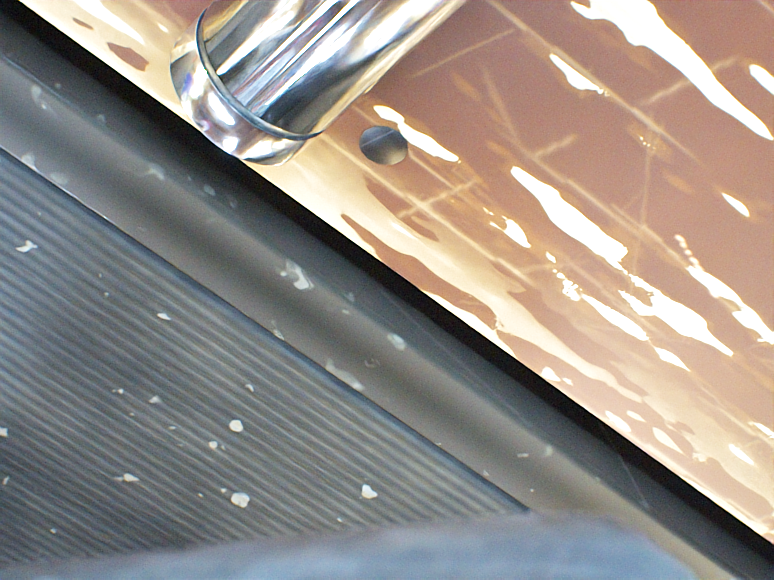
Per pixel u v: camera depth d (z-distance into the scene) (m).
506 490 0.398
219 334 0.377
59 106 0.340
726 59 0.296
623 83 0.303
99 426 0.405
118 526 0.430
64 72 0.343
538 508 0.401
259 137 0.287
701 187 0.316
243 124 0.285
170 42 0.312
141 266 0.367
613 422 0.362
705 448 0.363
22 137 0.348
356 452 0.397
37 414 0.405
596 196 0.321
